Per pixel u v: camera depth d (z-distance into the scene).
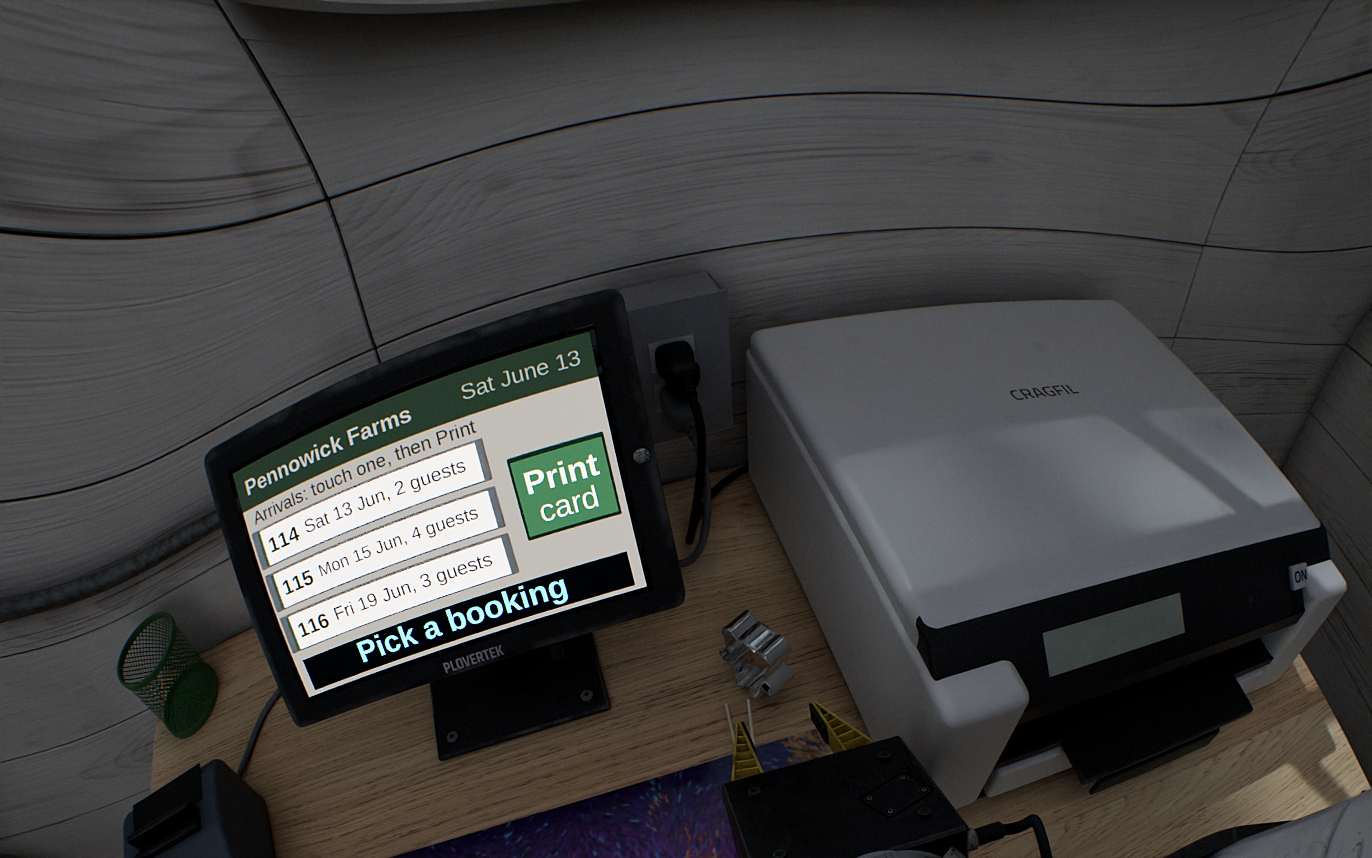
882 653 0.482
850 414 0.503
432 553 0.413
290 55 0.297
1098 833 0.536
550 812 0.543
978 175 0.499
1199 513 0.468
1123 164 0.500
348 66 0.305
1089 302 0.604
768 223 0.506
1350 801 0.123
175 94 0.299
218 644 0.636
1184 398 0.536
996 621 0.423
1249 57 0.447
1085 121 0.457
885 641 0.469
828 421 0.499
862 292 0.590
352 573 0.400
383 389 0.357
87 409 0.388
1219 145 0.497
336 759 0.565
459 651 0.449
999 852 0.531
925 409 0.508
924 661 0.428
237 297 0.374
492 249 0.445
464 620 0.439
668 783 0.555
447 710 0.580
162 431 0.422
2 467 0.401
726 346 0.549
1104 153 0.488
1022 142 0.471
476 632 0.445
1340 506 0.917
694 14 0.334
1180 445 0.503
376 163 0.345
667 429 0.602
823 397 0.512
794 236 0.523
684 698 0.591
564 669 0.597
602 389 0.397
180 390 0.405
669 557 0.461
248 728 0.579
